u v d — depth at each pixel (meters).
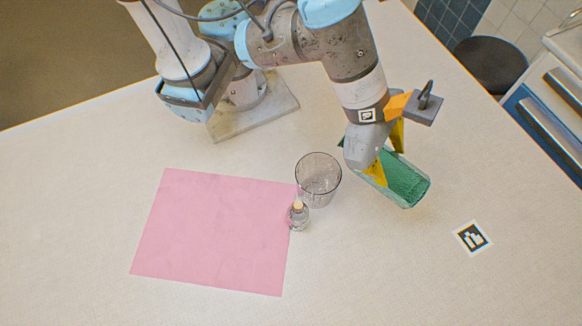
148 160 0.728
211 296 0.604
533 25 1.347
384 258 0.630
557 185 0.691
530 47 1.392
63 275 0.623
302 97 0.799
